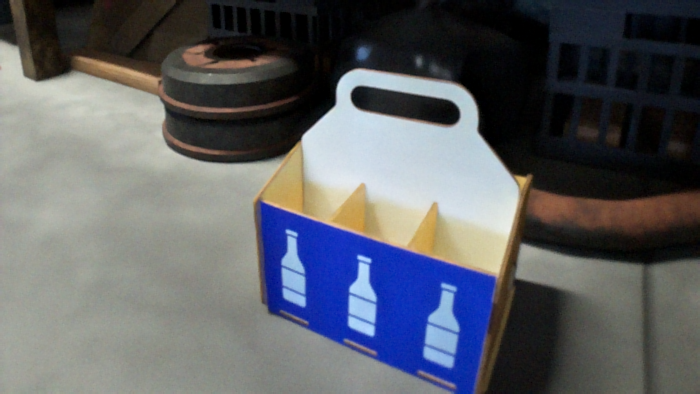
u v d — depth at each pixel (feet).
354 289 1.306
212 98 2.538
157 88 3.647
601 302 1.424
